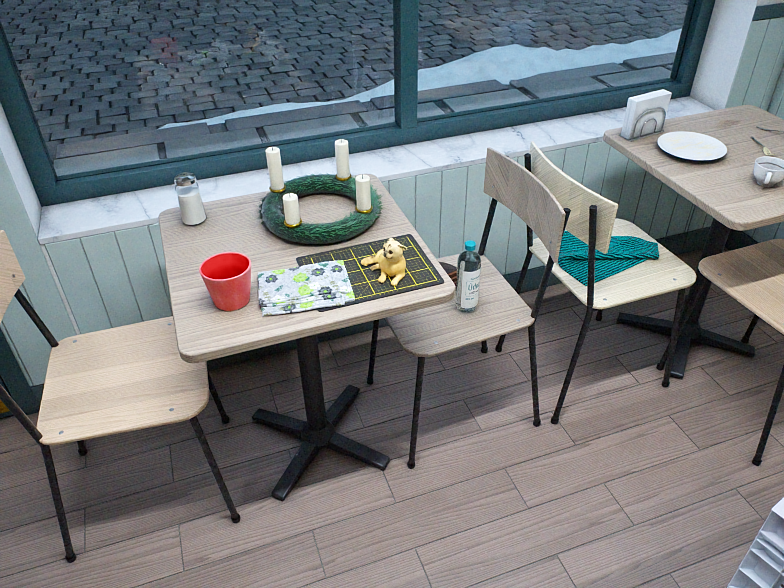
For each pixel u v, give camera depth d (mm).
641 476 1968
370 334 2488
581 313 2569
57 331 2055
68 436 1528
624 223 2225
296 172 2161
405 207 2237
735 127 2158
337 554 1782
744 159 1978
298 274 1518
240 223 1727
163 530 1846
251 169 2169
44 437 1527
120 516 1883
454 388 2262
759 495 1911
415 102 2233
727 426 2115
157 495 1937
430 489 1942
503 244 2491
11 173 1747
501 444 2069
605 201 1663
